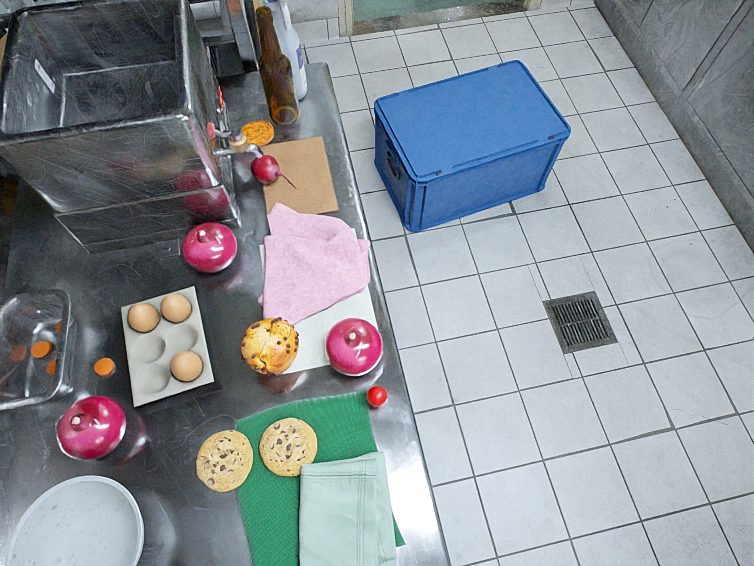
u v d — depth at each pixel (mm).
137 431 748
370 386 780
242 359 742
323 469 708
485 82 1865
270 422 753
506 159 1735
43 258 880
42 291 779
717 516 1500
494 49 2410
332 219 879
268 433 736
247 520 693
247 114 1033
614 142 2152
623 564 1444
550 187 2044
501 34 2458
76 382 781
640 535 1477
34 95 750
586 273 1867
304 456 719
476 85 1858
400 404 767
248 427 750
